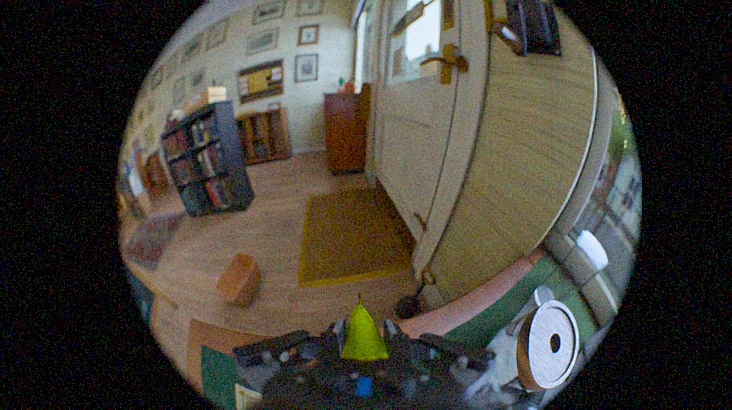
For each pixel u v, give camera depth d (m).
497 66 0.217
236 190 1.070
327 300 0.692
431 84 0.500
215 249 0.774
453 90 0.402
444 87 0.438
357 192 1.589
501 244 0.319
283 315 0.570
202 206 1.027
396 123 0.929
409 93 0.678
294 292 0.695
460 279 0.480
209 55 0.786
